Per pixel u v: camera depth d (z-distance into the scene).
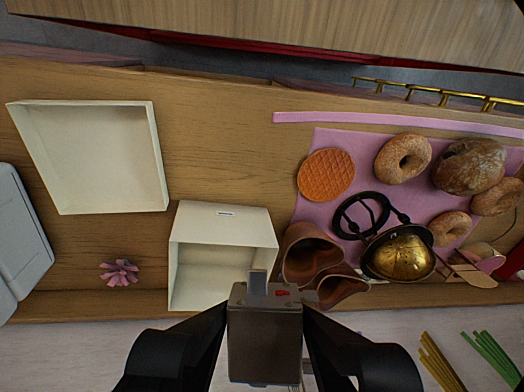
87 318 0.419
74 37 0.956
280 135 0.342
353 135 0.354
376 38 0.384
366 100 0.330
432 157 0.391
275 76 1.007
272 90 0.309
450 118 0.357
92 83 0.282
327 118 0.336
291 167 0.372
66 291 0.455
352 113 0.336
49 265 0.387
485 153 0.343
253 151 0.351
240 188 0.382
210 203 0.385
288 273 0.393
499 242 0.532
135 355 0.081
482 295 0.571
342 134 0.352
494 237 0.521
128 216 0.386
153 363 0.079
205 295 0.404
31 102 0.267
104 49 0.988
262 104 0.317
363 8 0.361
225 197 0.387
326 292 0.475
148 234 0.410
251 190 0.386
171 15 0.340
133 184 0.355
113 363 0.376
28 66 0.267
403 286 0.566
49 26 0.930
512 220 0.497
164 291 0.481
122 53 1.002
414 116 0.349
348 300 0.514
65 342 0.394
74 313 0.421
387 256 0.329
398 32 0.383
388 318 0.504
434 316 0.522
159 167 0.326
